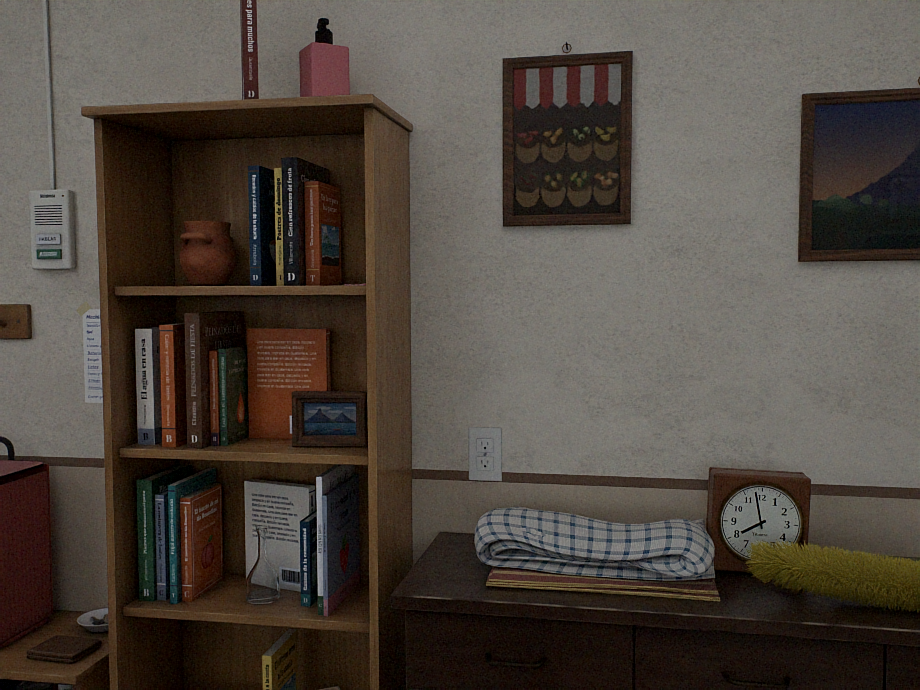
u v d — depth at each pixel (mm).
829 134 1717
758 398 1783
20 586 1941
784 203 1751
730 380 1792
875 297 1729
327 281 1792
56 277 2071
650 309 1813
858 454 1754
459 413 1905
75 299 2065
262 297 1964
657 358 1817
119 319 1787
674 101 1779
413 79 1879
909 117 1688
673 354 1810
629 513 1848
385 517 1720
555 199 1826
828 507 1771
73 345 2074
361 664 1973
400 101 1887
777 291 1763
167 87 1988
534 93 1821
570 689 1499
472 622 1525
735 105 1757
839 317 1744
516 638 1511
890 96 1687
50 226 2037
